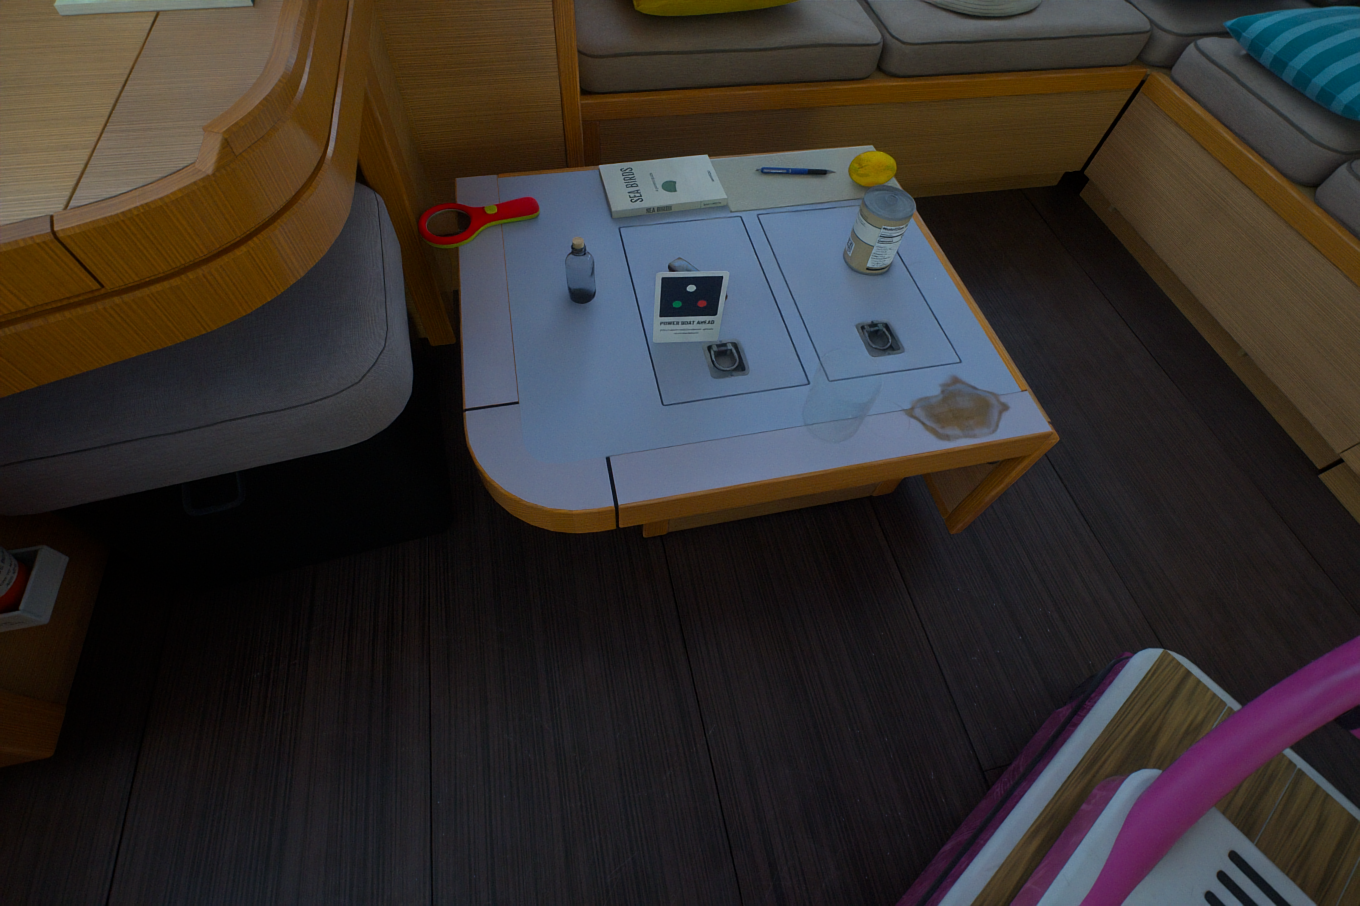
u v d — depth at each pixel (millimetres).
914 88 1390
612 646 1024
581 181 1061
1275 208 1273
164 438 664
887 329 926
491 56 1036
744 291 942
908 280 978
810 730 973
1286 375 1305
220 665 969
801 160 1130
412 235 1018
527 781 911
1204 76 1392
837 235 1026
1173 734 821
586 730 953
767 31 1289
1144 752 806
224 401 672
